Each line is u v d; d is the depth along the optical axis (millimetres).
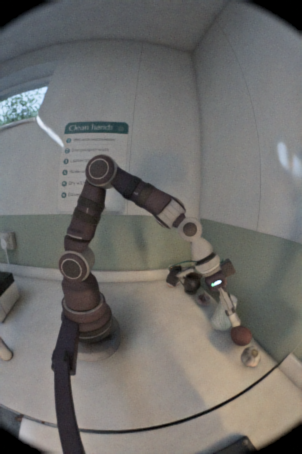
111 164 217
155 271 673
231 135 408
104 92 477
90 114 492
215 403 122
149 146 578
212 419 85
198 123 600
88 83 444
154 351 289
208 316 420
